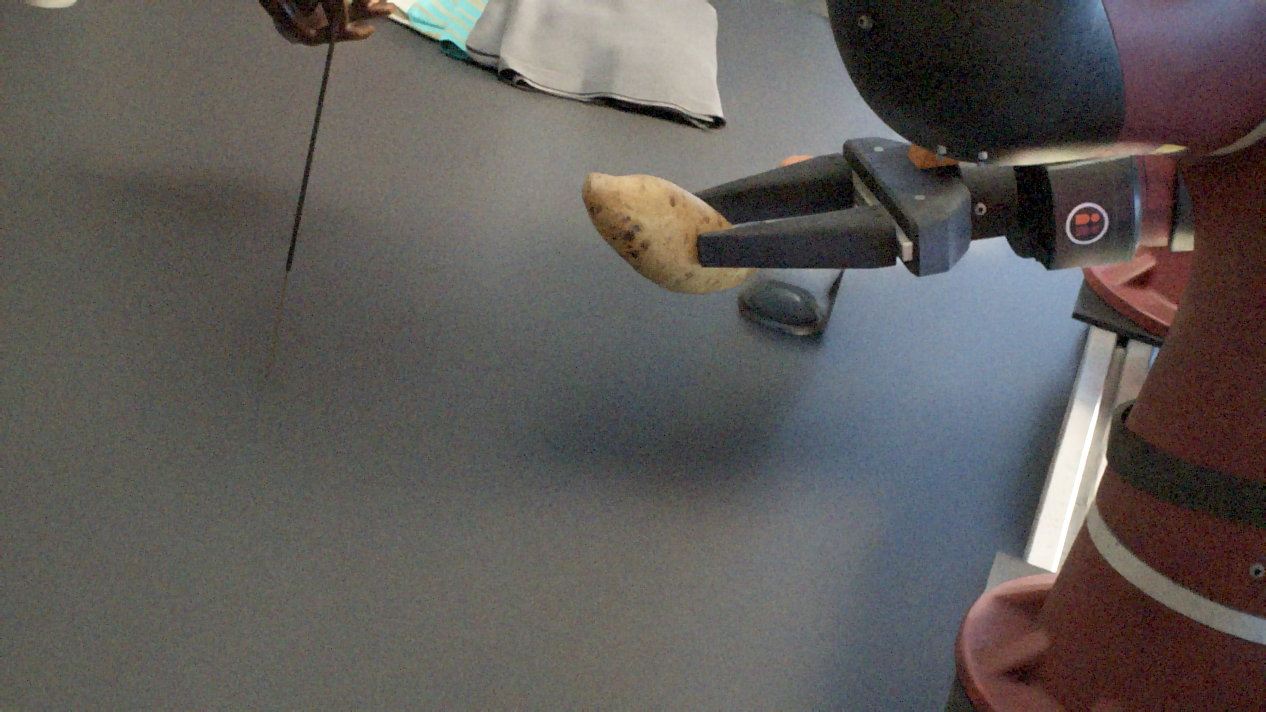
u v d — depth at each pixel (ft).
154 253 4.562
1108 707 3.400
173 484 3.811
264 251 4.692
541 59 6.003
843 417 4.654
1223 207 3.319
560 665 3.610
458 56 6.012
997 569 3.900
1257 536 3.250
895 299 5.275
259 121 5.305
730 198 4.333
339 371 4.307
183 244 4.630
